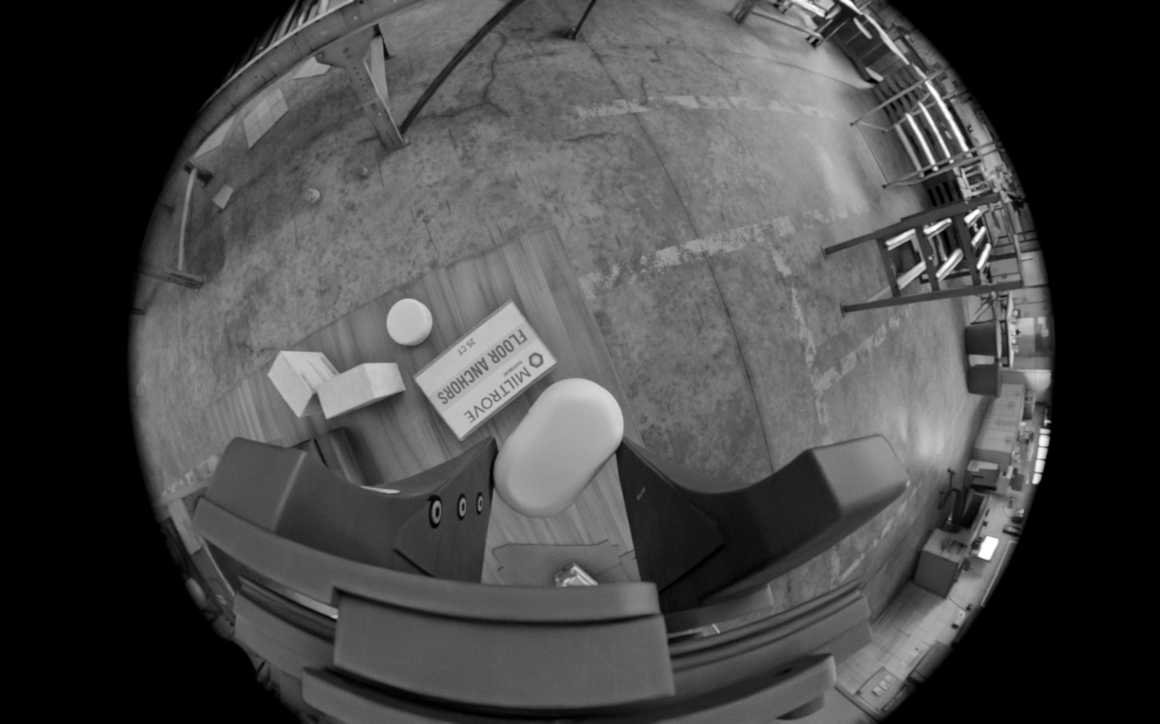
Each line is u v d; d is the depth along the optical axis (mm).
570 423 123
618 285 1341
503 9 737
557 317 453
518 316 379
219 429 323
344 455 365
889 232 1113
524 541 441
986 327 1900
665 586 80
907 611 1730
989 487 1403
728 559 52
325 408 294
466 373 367
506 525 436
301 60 411
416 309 390
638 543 109
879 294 1534
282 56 340
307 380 298
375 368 333
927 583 1768
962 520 2015
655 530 91
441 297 422
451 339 425
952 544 1617
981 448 2330
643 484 104
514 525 439
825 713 1240
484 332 371
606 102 1340
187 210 653
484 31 803
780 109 1589
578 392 124
